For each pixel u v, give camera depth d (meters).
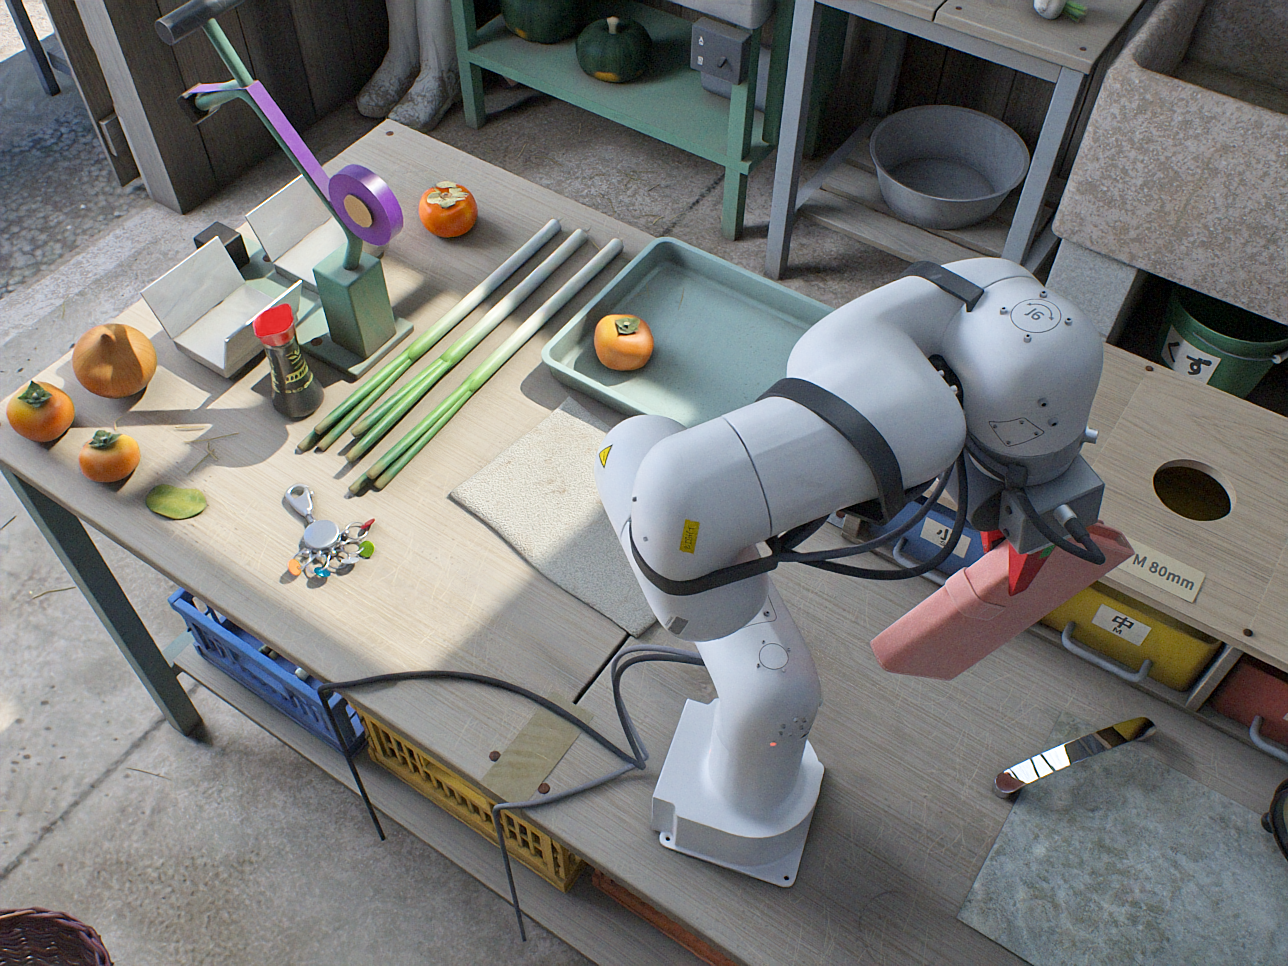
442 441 1.417
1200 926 1.067
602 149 3.045
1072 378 0.697
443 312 1.553
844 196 2.670
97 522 1.342
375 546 1.322
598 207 2.902
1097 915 1.072
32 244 2.811
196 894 1.863
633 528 0.718
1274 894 1.085
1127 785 1.149
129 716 2.052
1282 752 1.131
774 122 2.595
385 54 3.218
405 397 1.430
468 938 1.823
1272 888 1.088
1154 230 2.105
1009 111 2.726
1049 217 2.626
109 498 1.362
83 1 2.486
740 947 1.056
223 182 2.934
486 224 1.662
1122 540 0.933
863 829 1.123
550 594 1.284
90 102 2.722
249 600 1.278
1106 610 1.179
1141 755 1.169
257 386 1.471
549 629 1.257
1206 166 1.974
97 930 1.828
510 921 1.840
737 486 0.674
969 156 2.703
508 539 1.323
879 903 1.080
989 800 1.142
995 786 1.138
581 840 1.115
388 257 1.619
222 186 2.937
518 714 1.196
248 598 1.279
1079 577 0.925
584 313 1.495
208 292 1.503
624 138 3.073
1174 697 1.199
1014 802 1.141
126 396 1.435
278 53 2.894
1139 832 1.120
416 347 1.487
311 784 1.977
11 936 1.648
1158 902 1.080
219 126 2.850
